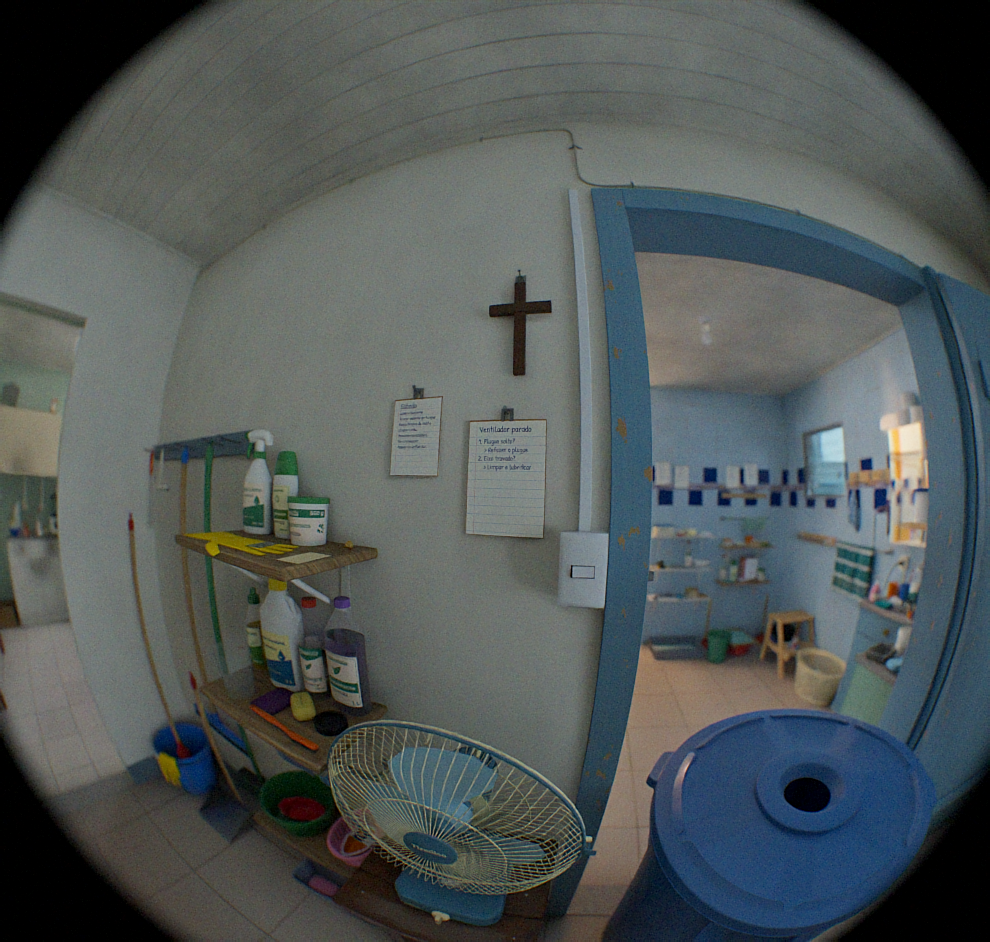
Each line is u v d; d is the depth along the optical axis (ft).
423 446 2.025
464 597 1.948
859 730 1.149
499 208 2.022
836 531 5.903
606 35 0.894
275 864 1.570
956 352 0.872
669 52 0.903
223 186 2.000
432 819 1.087
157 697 2.515
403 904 0.902
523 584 1.870
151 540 3.030
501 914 0.861
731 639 7.967
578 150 1.898
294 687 1.942
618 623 1.698
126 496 2.641
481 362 1.987
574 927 1.325
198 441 2.665
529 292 1.937
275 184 2.313
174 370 3.102
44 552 3.066
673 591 9.337
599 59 1.171
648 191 1.727
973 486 0.844
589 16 0.722
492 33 0.980
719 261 3.662
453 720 1.932
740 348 6.253
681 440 9.494
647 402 1.715
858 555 4.750
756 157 1.511
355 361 2.218
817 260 1.617
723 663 7.415
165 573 2.969
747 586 8.736
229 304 2.792
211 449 2.377
